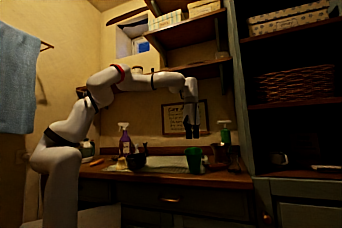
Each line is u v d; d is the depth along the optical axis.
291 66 0.970
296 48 0.770
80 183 0.878
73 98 1.257
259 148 0.986
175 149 1.176
